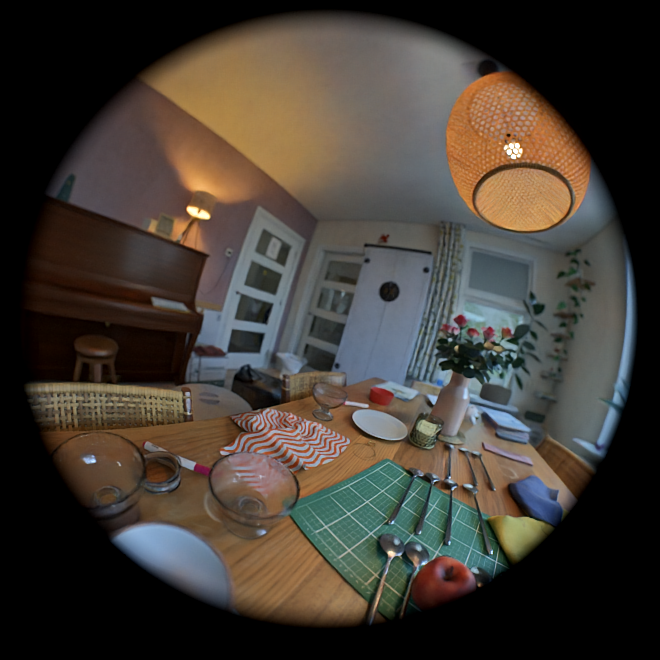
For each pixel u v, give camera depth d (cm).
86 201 76.2
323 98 99.5
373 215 269.1
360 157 161.2
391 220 266.5
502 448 50.1
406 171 160.6
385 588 10.2
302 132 141.5
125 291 104.2
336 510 23.5
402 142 126.1
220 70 70.9
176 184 138.4
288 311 334.3
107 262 89.5
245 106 111.2
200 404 73.2
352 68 69.5
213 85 84.3
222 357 194.9
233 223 209.0
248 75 78.8
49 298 47.8
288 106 111.1
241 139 156.9
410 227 253.2
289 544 15.8
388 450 46.0
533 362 155.7
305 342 324.4
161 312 115.2
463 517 21.5
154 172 115.8
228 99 101.6
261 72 76.9
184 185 145.5
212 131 141.0
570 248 126.6
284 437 38.4
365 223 288.7
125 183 98.4
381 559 14.6
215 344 219.6
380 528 20.4
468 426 70.6
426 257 198.6
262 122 131.6
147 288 121.0
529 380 155.0
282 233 278.5
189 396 38.9
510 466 37.8
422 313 206.4
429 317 213.5
